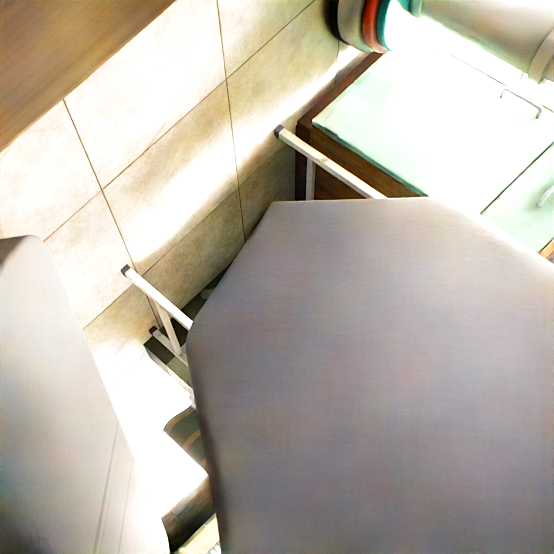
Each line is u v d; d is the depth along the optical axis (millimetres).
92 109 1327
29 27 136
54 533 62
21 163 1294
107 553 77
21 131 152
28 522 58
